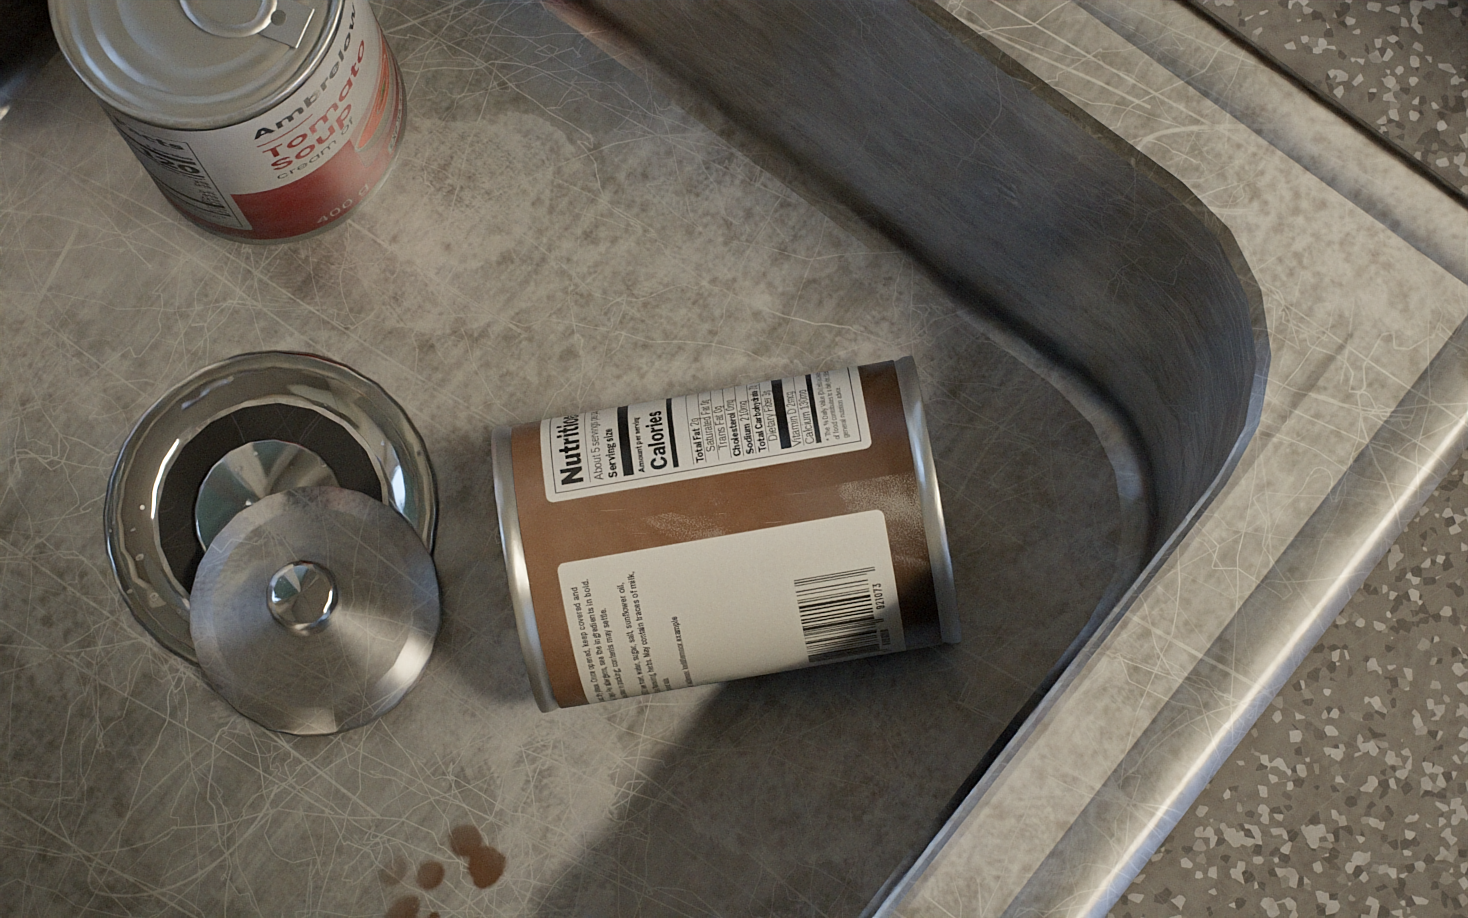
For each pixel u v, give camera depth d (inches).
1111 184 36.76
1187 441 39.60
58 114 43.79
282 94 39.09
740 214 43.03
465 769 41.91
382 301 43.08
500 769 41.89
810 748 41.72
